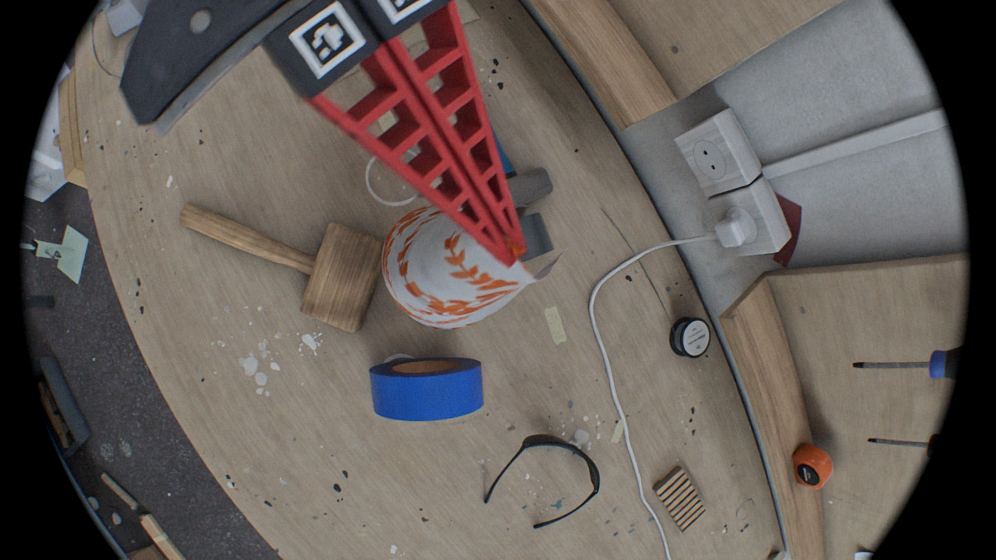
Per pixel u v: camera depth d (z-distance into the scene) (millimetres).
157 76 70
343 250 502
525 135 620
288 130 547
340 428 540
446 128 126
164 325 489
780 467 459
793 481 480
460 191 141
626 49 448
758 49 312
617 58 444
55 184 1058
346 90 568
